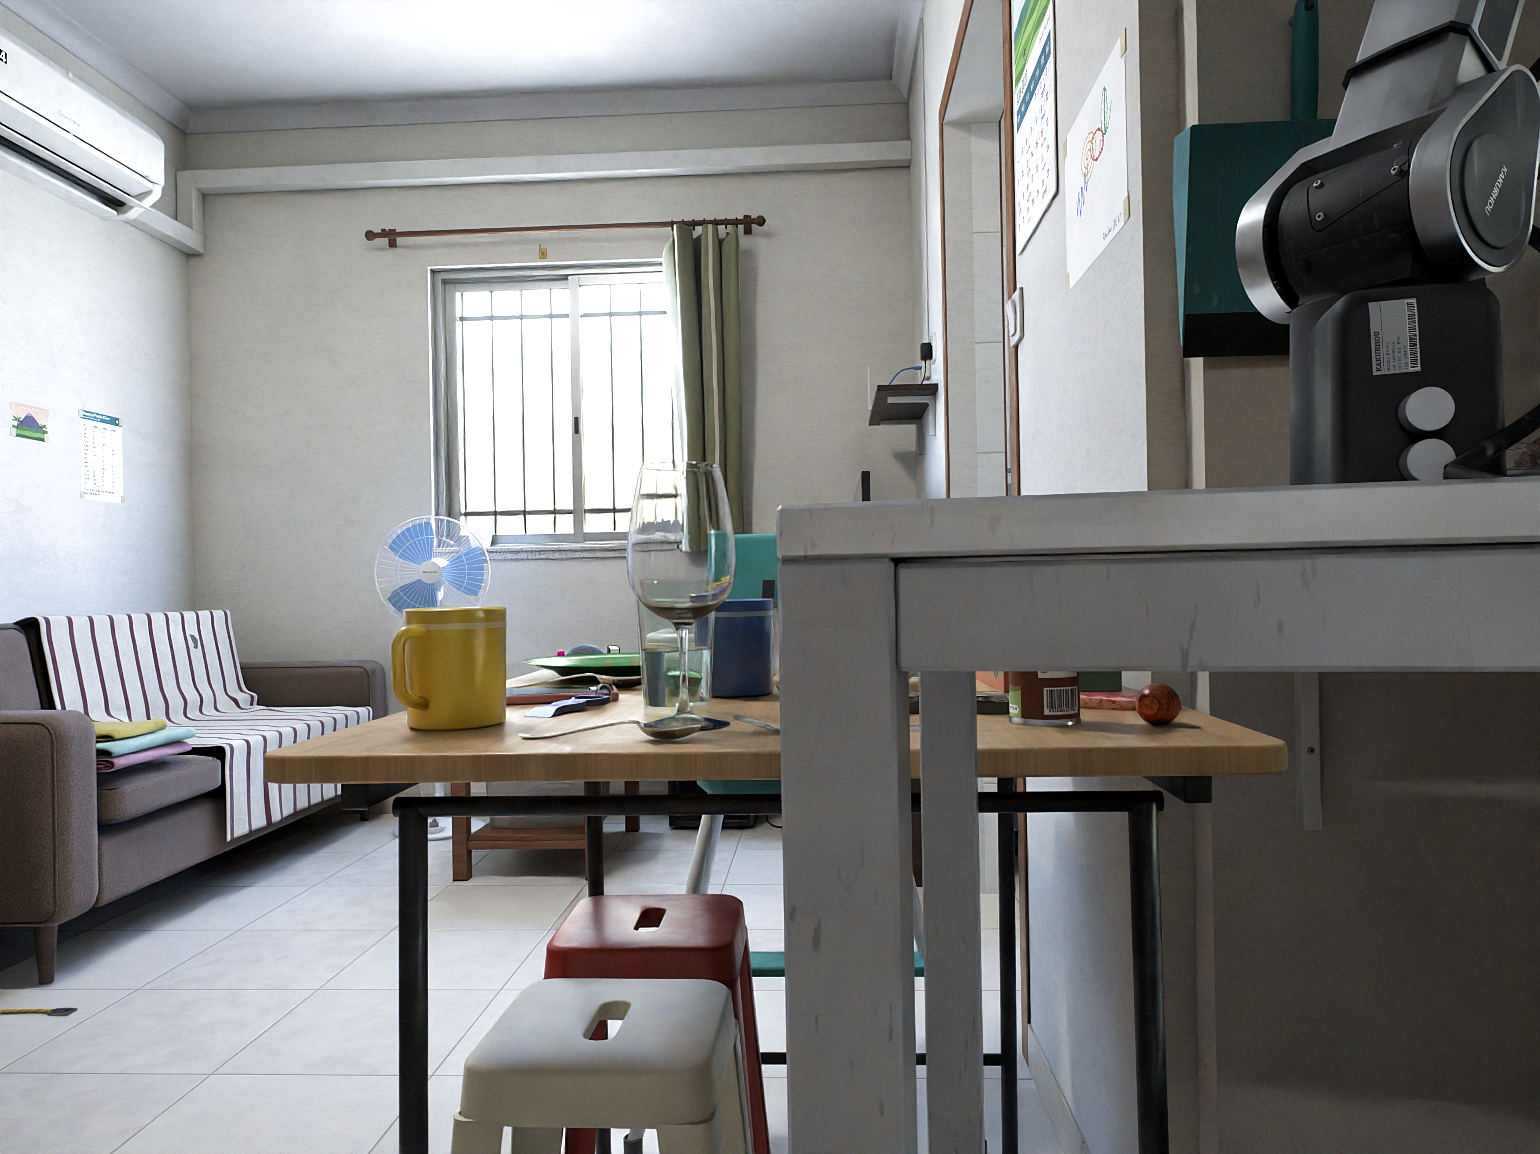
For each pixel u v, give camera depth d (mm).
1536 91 430
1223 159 1021
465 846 3151
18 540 3276
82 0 3358
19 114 3056
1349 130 465
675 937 1226
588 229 4004
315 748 763
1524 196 422
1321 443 430
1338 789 1066
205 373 4178
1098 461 1333
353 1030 2090
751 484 4062
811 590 304
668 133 4078
